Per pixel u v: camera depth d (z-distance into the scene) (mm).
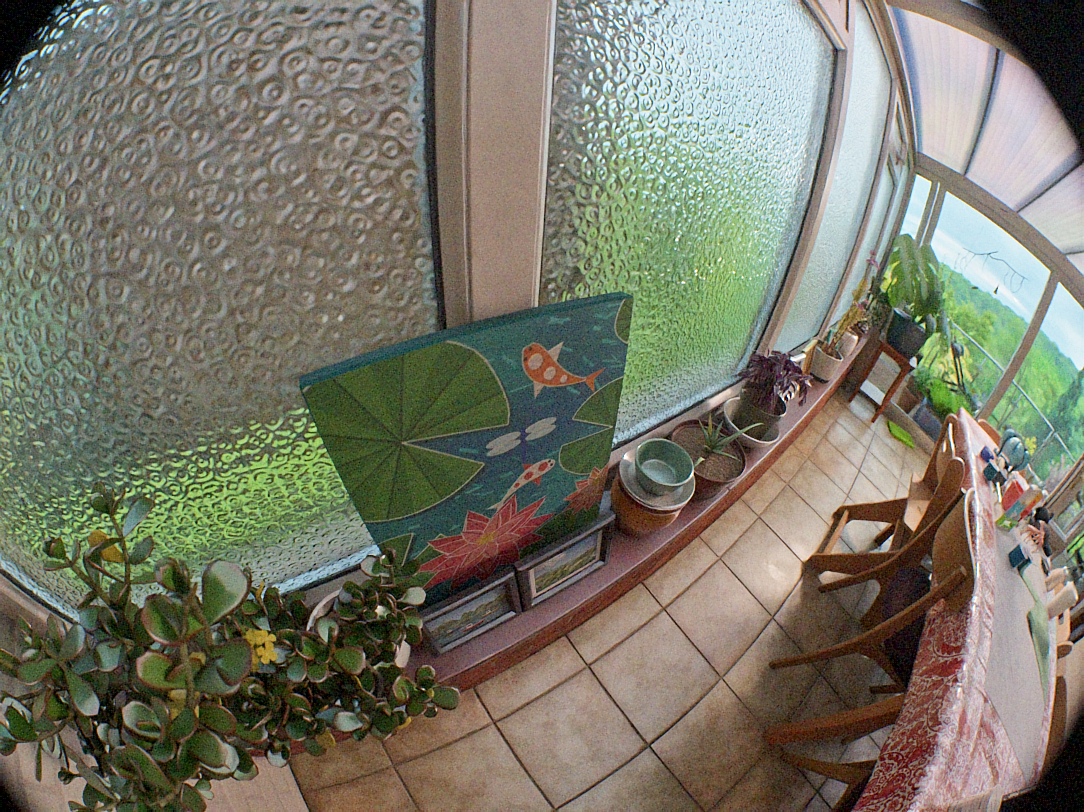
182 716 102
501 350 305
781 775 558
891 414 1901
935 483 779
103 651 95
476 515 410
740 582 1105
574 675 905
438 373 284
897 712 283
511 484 413
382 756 680
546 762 707
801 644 889
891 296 1394
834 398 2019
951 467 527
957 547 355
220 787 302
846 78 259
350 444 272
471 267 264
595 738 757
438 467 338
